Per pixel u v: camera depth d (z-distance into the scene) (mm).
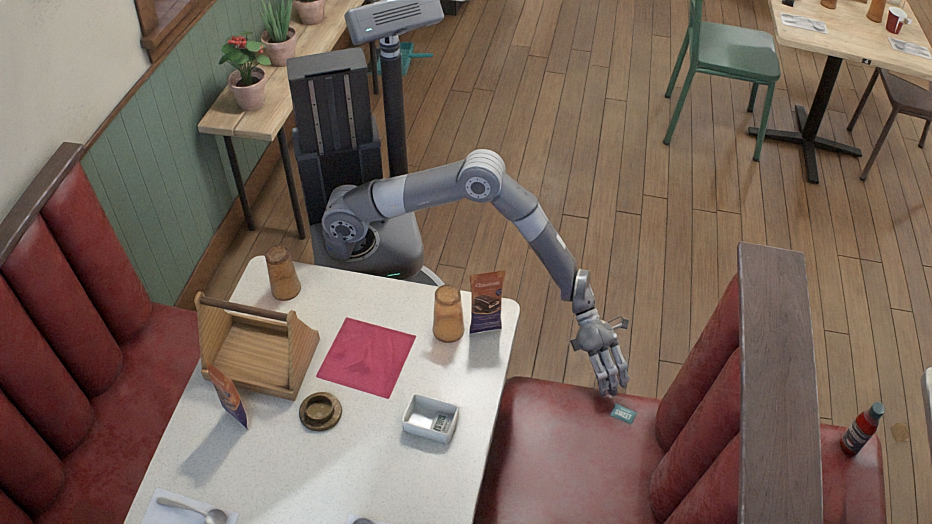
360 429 1563
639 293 2793
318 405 1588
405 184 1818
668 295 2787
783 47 4029
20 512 1572
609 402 1953
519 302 2761
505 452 1855
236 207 2947
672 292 2797
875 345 2621
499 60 3833
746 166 3299
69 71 1770
